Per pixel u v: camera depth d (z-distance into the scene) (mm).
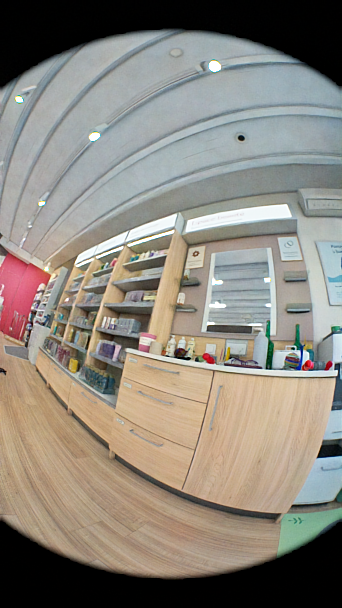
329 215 1028
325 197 937
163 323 1434
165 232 1717
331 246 971
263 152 1080
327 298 910
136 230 2008
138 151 1366
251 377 648
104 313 1785
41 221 2720
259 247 1369
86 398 1185
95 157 1443
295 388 520
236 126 899
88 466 628
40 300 4229
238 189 1665
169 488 575
